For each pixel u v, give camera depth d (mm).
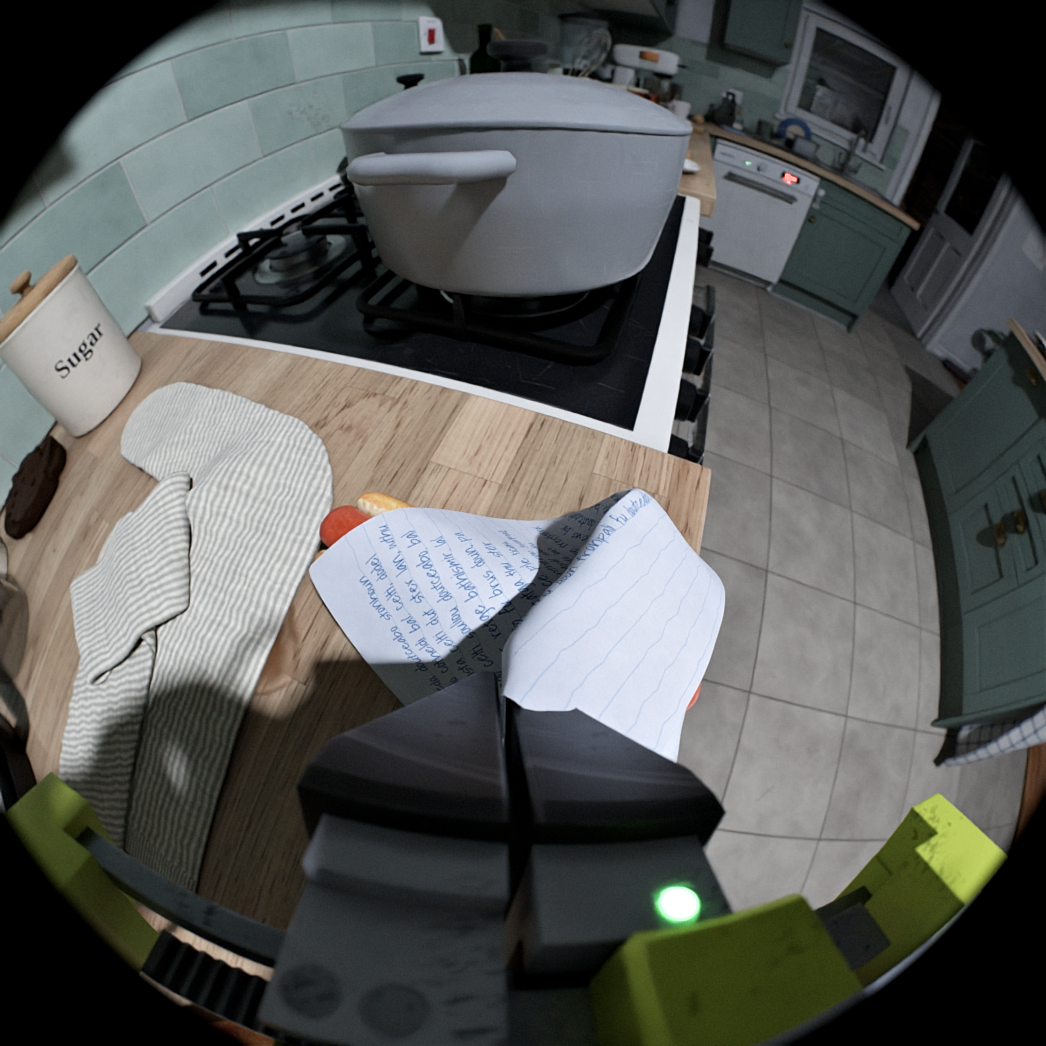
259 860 112
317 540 186
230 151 297
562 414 242
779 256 1735
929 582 1098
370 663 137
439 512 150
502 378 256
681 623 111
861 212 1262
